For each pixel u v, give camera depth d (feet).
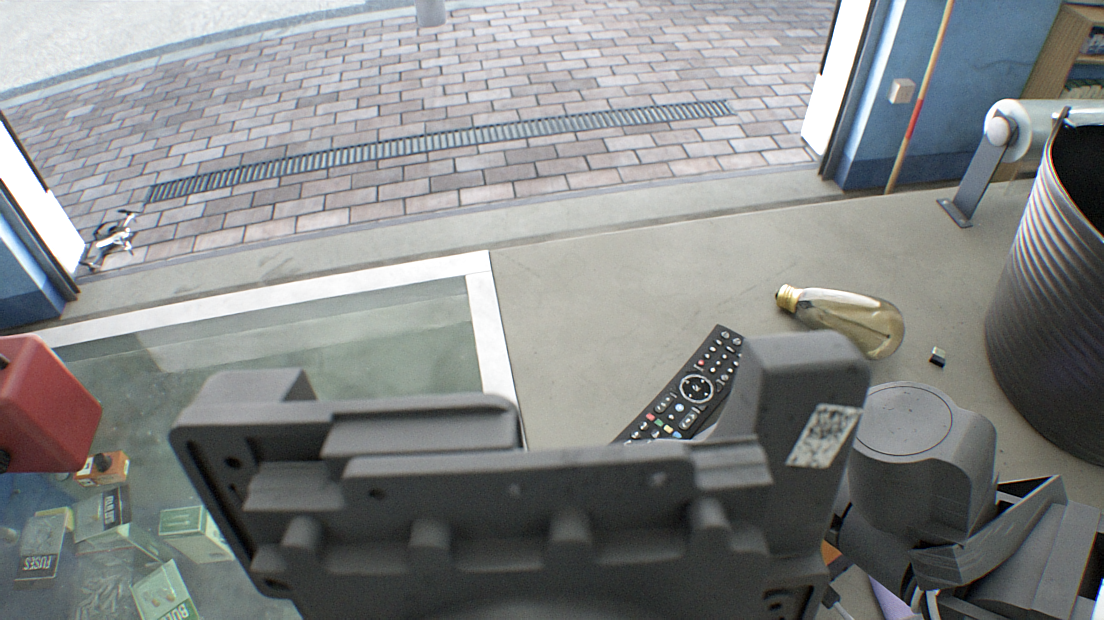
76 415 1.644
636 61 9.707
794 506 0.375
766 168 7.704
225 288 6.384
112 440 5.079
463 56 9.908
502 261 2.279
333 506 0.280
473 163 7.809
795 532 0.390
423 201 7.312
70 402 1.621
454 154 7.956
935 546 0.898
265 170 7.840
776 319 2.080
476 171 7.693
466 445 0.285
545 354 1.992
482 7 11.397
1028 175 7.811
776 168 7.707
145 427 5.191
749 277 2.215
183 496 4.743
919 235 2.375
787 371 0.318
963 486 0.776
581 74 9.409
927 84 6.000
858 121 6.795
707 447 0.302
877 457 0.838
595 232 6.888
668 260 2.276
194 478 0.320
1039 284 1.565
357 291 2.187
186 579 2.746
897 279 2.205
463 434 0.292
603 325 2.070
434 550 0.267
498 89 9.110
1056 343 1.528
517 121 8.455
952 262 2.269
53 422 1.529
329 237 6.901
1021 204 2.537
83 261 6.762
